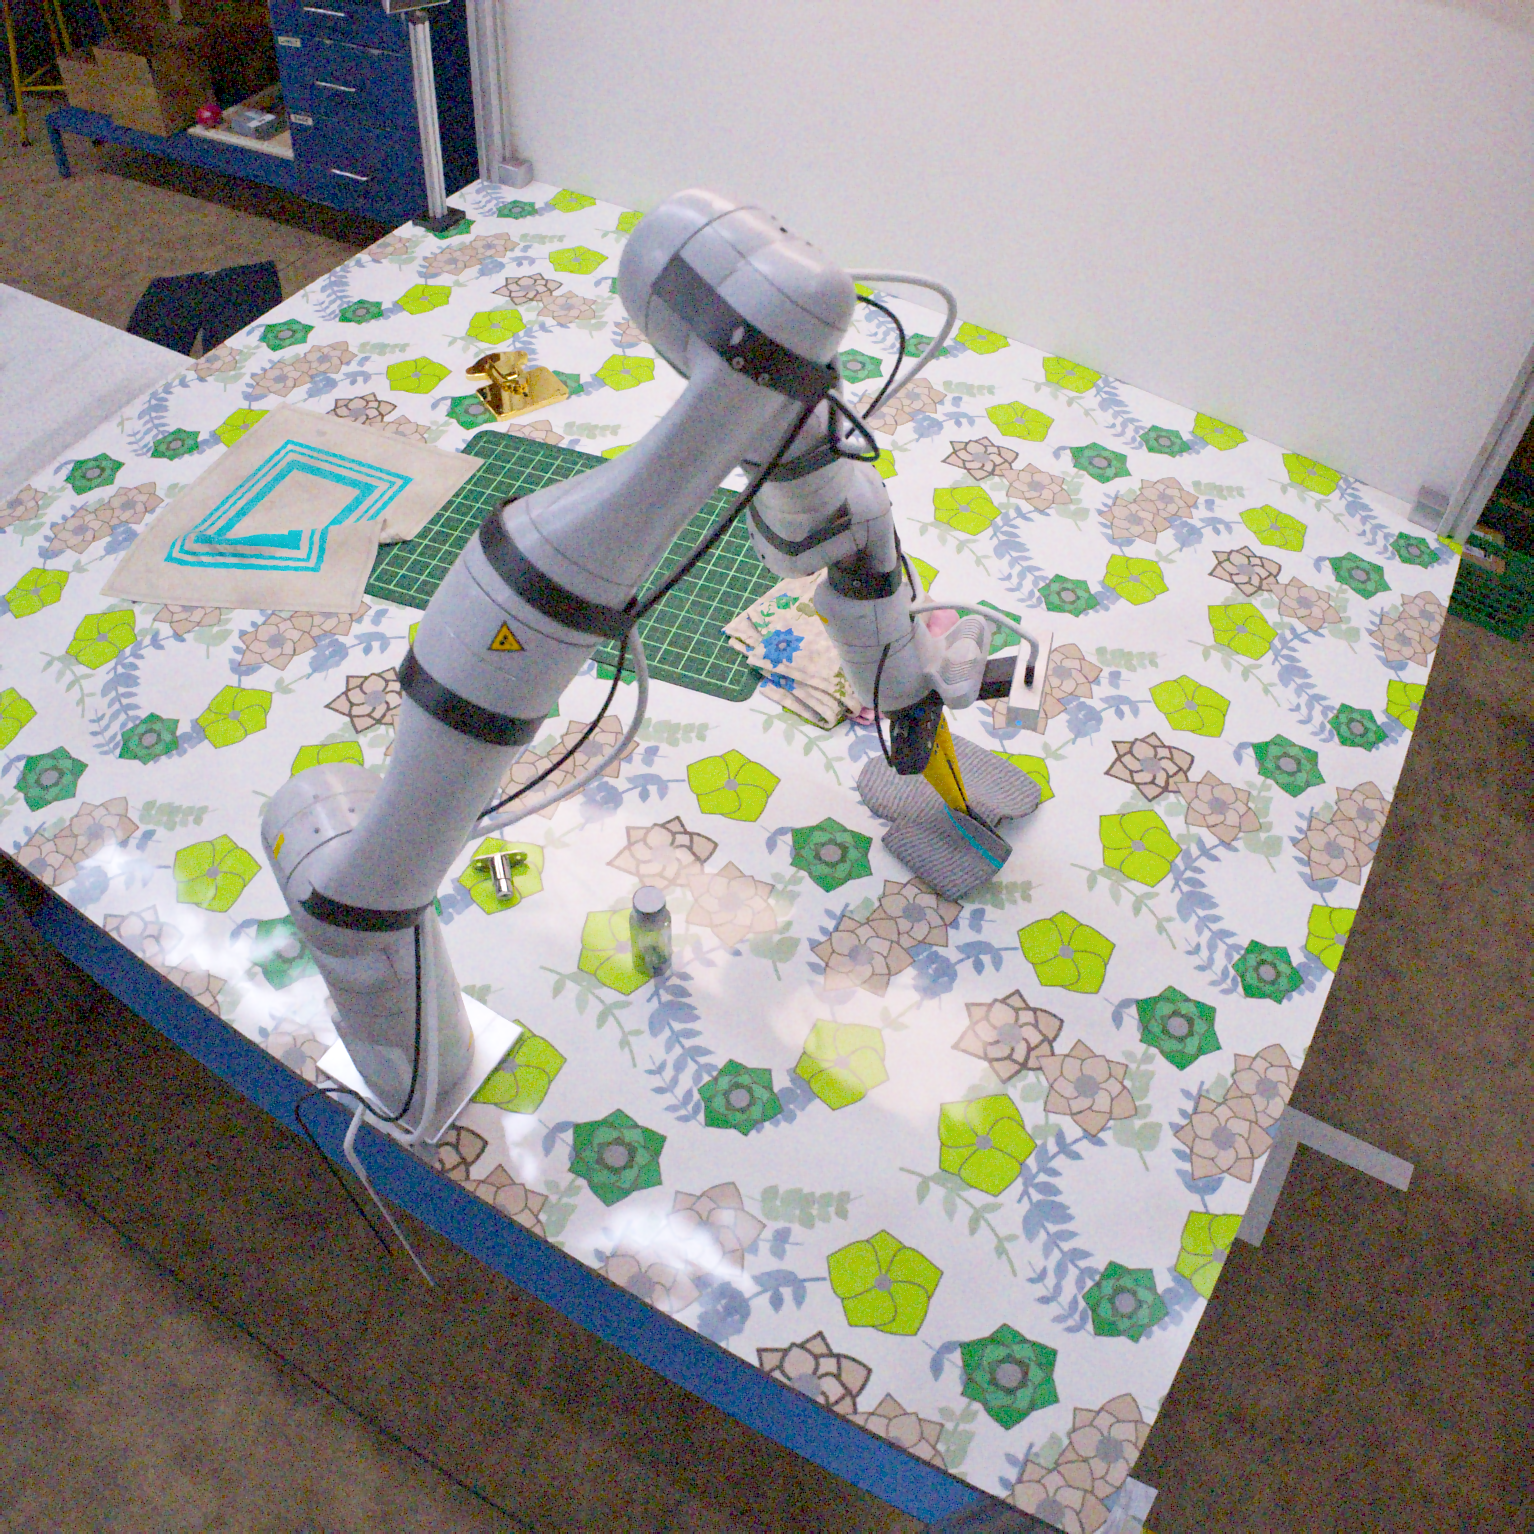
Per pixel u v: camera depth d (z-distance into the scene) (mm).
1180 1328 921
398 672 719
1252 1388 1653
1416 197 1292
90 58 3494
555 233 1841
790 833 1193
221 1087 1858
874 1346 908
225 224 3431
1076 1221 975
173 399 1562
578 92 1783
